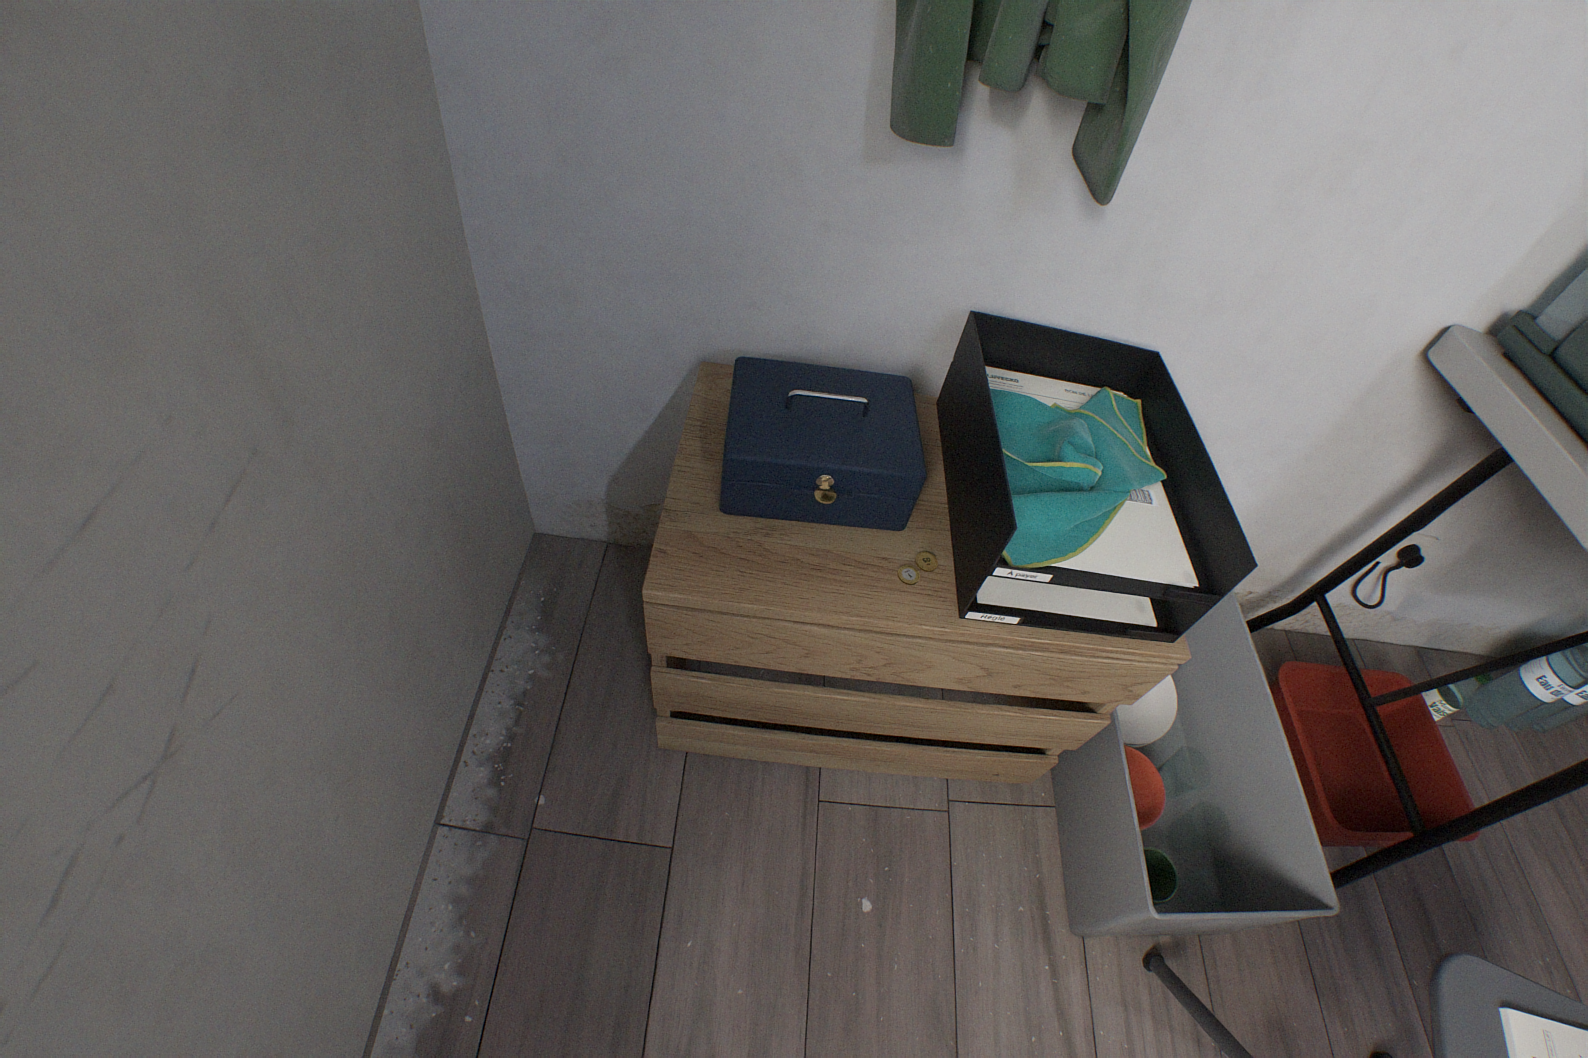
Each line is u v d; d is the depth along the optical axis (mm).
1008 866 929
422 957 748
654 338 843
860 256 736
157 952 382
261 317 434
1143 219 666
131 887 361
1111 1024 804
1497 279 654
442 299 707
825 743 896
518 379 906
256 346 435
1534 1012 452
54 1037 303
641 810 912
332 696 593
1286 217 640
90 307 300
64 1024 310
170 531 380
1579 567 1062
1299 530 1046
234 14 346
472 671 955
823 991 798
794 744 905
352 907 647
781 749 923
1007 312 778
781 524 695
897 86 543
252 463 450
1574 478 533
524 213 708
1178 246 685
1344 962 879
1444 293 679
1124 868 774
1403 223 623
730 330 828
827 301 786
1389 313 711
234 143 374
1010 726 821
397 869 750
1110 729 867
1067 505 626
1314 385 810
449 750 892
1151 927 793
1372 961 883
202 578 413
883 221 699
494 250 746
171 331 357
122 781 354
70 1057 313
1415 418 832
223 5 336
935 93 496
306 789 558
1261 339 766
